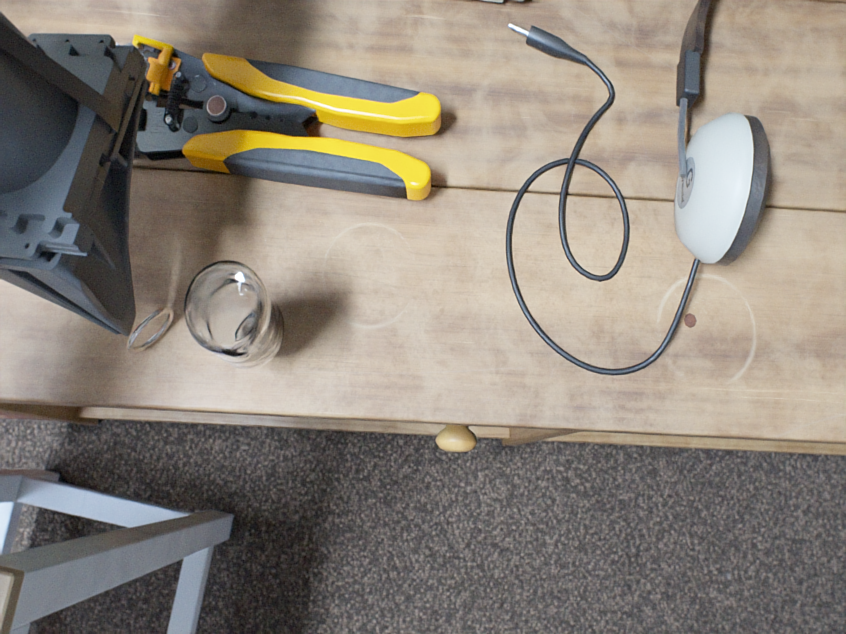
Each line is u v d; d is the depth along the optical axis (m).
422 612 1.114
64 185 0.317
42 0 0.478
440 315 0.457
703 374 0.459
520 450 1.161
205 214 0.460
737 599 1.140
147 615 1.094
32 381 0.438
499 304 0.460
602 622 1.124
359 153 0.441
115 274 0.389
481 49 0.488
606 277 0.463
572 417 0.451
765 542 1.156
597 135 0.482
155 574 1.104
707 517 1.158
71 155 0.321
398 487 1.143
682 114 0.450
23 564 0.489
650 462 1.168
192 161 0.455
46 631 1.084
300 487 1.135
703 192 0.416
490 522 1.141
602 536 1.146
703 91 0.491
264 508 1.128
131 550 0.670
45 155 0.317
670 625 1.129
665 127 0.485
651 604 1.132
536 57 0.489
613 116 0.485
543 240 0.468
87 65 0.337
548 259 0.466
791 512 1.166
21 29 0.474
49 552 0.545
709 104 0.489
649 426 0.452
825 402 0.460
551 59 0.489
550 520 1.146
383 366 0.450
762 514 1.163
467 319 0.457
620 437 1.087
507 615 1.119
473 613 1.117
